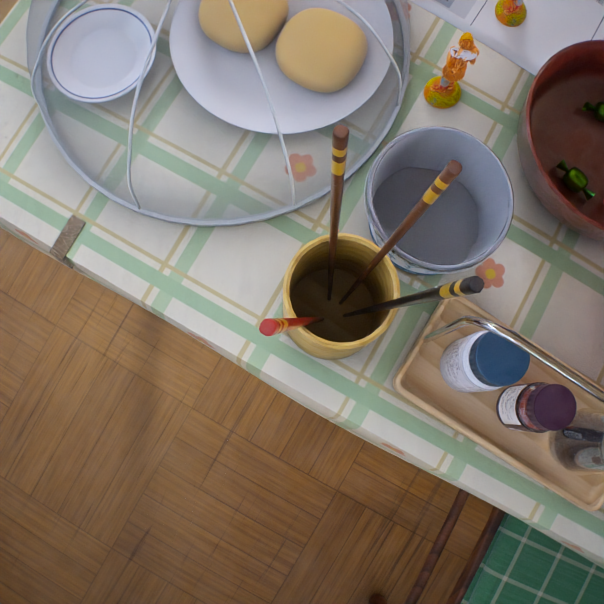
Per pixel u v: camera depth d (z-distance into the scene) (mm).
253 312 569
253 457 1274
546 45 609
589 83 593
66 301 1311
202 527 1253
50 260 1322
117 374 1292
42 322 1305
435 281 575
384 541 1254
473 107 598
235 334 566
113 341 1301
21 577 1231
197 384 1292
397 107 589
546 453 549
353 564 1247
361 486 1269
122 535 1248
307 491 1266
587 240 582
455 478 551
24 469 1263
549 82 584
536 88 567
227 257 575
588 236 557
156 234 577
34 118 591
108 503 1257
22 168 584
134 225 578
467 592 807
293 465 1273
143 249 575
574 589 770
